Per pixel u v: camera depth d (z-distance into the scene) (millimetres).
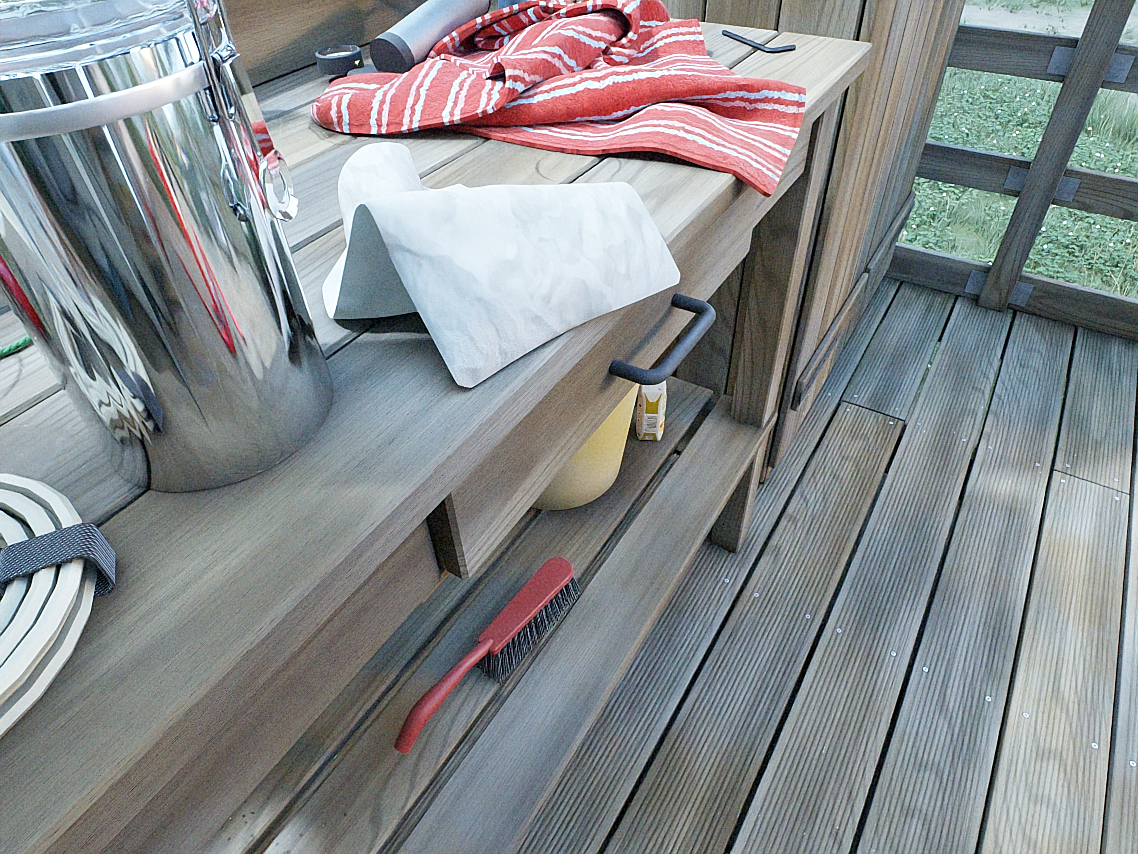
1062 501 1417
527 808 732
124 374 286
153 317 274
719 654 1203
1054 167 1641
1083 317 1818
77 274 255
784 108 630
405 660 862
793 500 1446
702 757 1078
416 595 423
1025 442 1542
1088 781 1027
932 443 1549
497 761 769
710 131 593
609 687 829
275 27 770
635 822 1014
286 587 292
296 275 336
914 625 1227
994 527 1376
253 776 348
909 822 999
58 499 302
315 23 809
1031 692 1131
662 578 935
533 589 857
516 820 724
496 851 704
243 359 306
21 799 232
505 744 782
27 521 294
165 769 257
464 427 360
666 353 1385
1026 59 1569
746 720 1118
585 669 845
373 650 403
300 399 343
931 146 1777
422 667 853
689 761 1074
